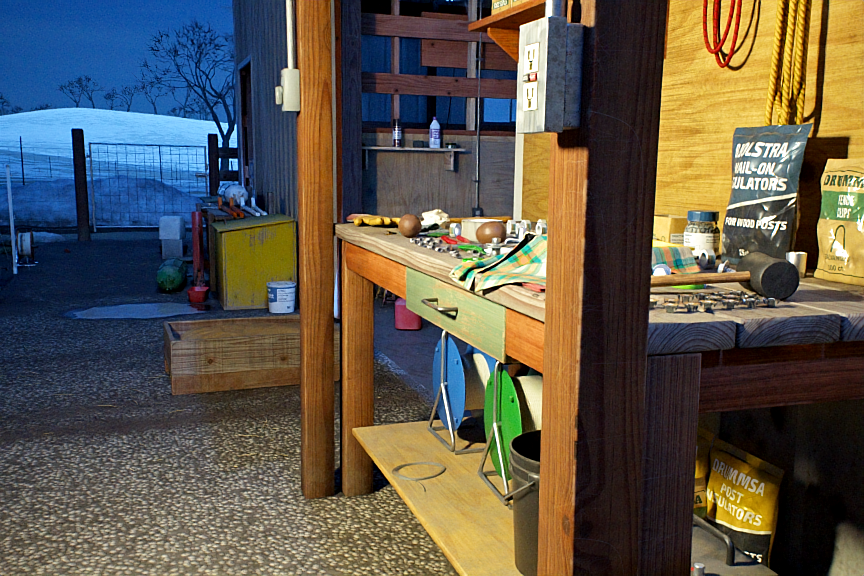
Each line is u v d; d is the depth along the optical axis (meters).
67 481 2.787
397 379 4.084
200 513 2.539
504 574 1.725
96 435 3.232
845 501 1.635
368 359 2.622
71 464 2.937
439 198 6.539
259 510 2.560
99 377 4.066
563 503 0.993
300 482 2.779
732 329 1.079
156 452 3.052
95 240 10.415
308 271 2.539
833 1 1.560
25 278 7.190
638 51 0.913
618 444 0.979
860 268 1.382
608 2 0.893
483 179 6.639
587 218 0.922
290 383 3.958
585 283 0.933
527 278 1.354
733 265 1.656
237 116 10.774
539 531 1.058
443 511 2.023
